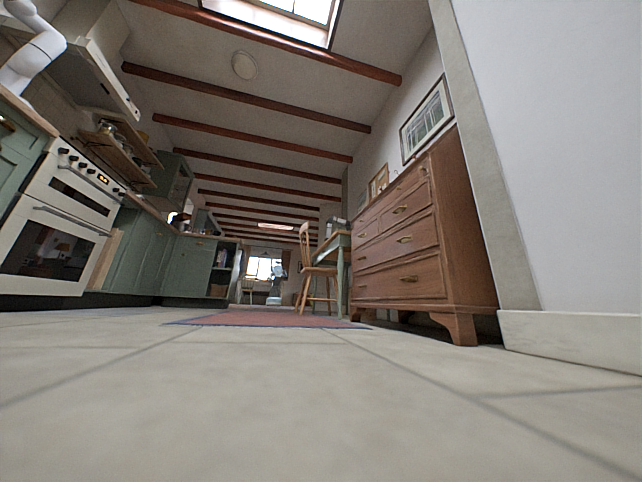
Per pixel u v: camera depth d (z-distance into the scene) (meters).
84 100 1.690
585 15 0.569
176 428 0.177
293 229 6.892
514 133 0.708
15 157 0.960
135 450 0.149
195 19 1.771
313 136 3.074
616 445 0.182
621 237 0.461
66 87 1.590
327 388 0.277
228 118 2.841
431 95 1.683
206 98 2.573
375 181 2.482
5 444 0.149
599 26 0.540
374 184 2.496
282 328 0.903
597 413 0.242
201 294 2.521
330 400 0.243
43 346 0.424
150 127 2.776
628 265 0.448
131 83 2.350
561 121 0.590
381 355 0.492
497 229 0.719
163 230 2.322
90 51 1.353
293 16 2.006
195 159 3.705
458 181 0.919
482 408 0.242
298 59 2.116
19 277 1.017
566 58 0.597
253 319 1.226
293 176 4.066
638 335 0.415
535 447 0.174
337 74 2.236
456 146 0.997
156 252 2.256
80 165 1.240
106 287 1.651
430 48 1.795
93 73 1.478
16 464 0.133
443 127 1.508
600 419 0.228
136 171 2.342
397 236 1.083
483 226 0.768
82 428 0.171
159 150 2.967
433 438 0.180
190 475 0.131
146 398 0.227
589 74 0.546
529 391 0.307
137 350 0.428
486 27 0.870
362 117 2.728
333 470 0.140
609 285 0.469
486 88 0.832
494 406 0.250
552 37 0.637
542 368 0.435
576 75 0.571
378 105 2.556
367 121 2.784
